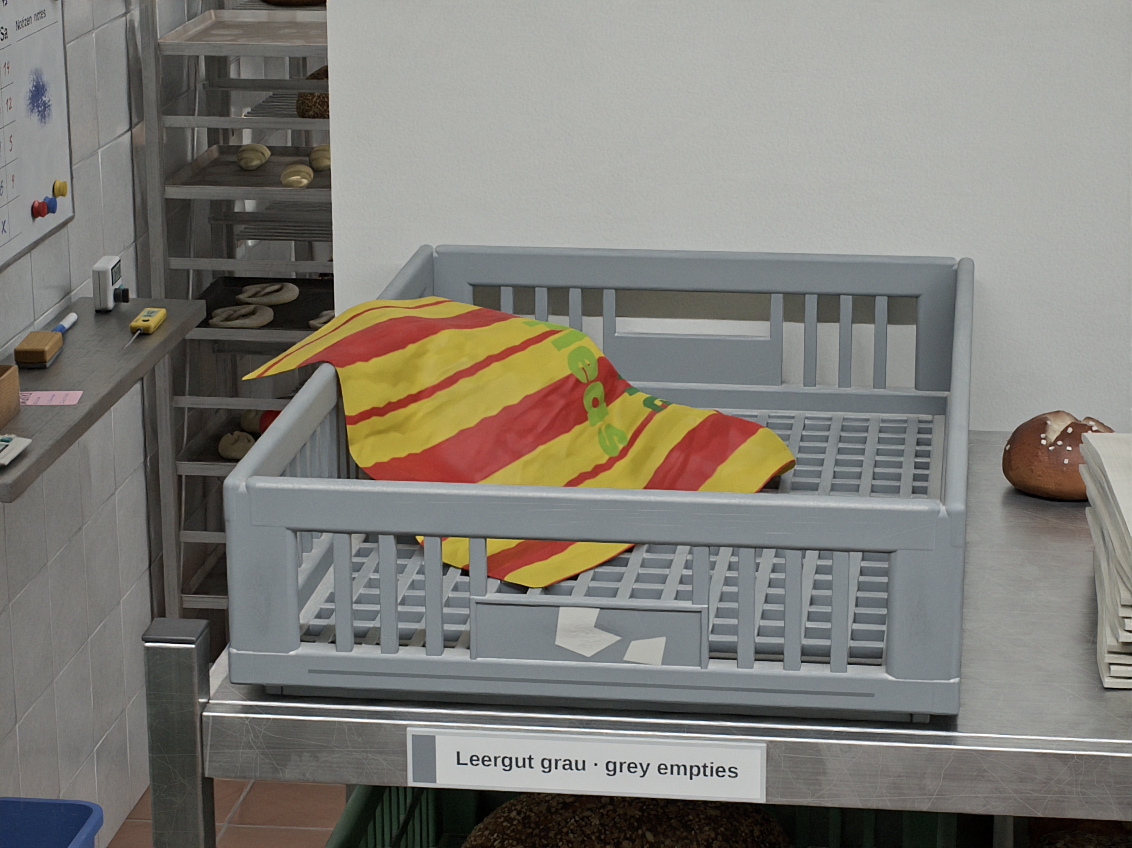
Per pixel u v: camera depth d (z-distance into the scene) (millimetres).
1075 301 2205
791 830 2346
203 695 1696
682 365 2224
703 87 2197
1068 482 2041
